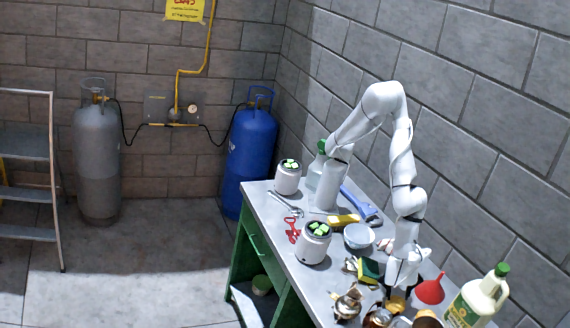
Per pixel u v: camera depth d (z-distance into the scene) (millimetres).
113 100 2205
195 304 1647
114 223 2136
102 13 2031
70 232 1924
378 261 1113
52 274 1549
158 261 1910
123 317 1435
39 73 1976
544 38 829
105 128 1897
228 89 2471
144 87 2255
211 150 2562
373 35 1609
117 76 2171
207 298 1708
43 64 1972
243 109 2428
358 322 837
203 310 1616
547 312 611
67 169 2207
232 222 2426
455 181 1092
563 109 749
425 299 909
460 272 976
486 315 676
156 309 1550
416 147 1296
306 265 1073
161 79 2281
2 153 1528
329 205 1380
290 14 2415
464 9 1130
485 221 939
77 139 1872
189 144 2486
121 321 1406
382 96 966
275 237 1198
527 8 888
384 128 1488
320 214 1367
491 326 760
